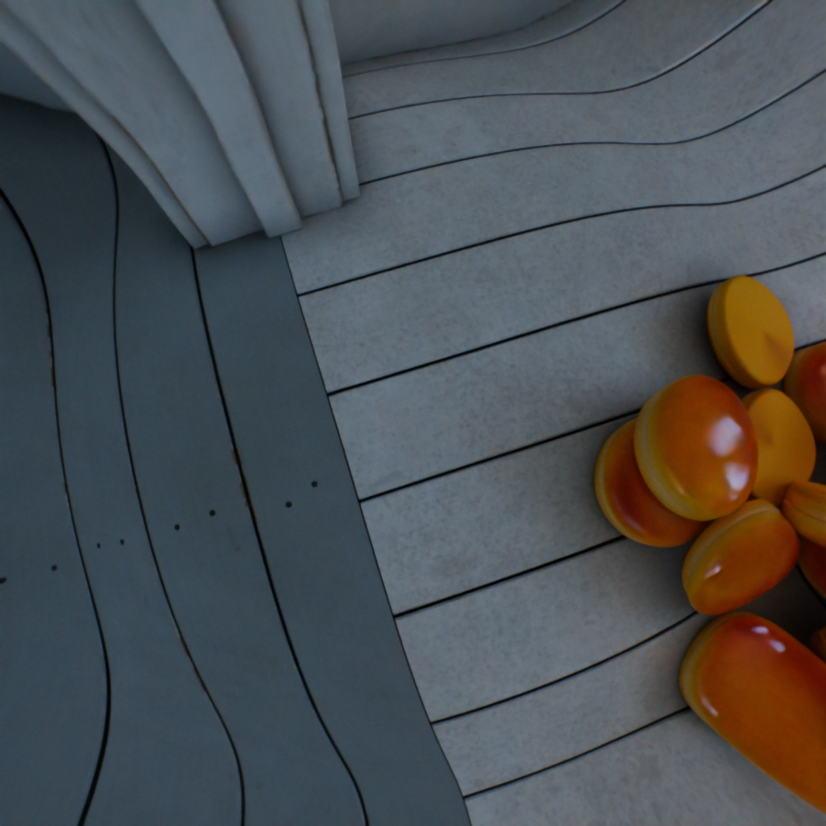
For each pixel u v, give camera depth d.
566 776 0.309
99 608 0.326
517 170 0.401
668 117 0.426
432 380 0.365
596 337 0.374
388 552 0.341
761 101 0.427
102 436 0.352
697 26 0.441
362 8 0.383
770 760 0.284
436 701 0.323
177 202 0.310
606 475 0.327
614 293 0.381
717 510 0.274
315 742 0.313
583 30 0.444
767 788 0.314
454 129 0.408
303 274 0.379
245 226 0.371
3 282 0.376
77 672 0.316
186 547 0.339
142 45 0.201
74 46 0.203
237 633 0.328
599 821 0.305
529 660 0.329
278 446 0.353
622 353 0.372
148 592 0.331
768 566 0.274
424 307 0.375
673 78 0.434
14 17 0.204
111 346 0.366
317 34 0.212
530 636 0.332
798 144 0.418
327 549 0.341
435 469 0.353
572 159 0.405
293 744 0.312
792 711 0.285
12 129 0.403
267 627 0.330
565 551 0.344
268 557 0.339
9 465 0.345
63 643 0.320
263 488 0.348
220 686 0.319
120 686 0.315
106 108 0.217
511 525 0.346
